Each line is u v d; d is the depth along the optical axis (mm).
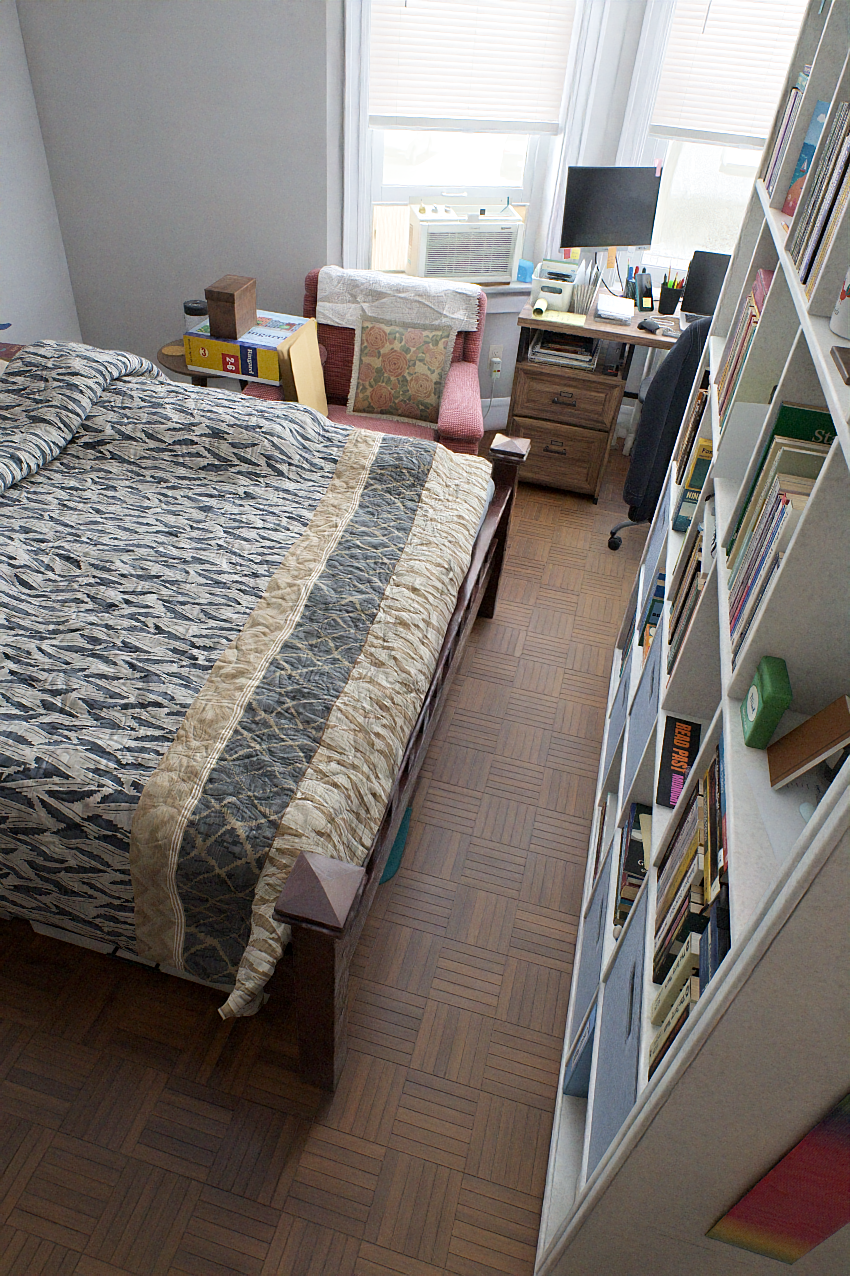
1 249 3207
